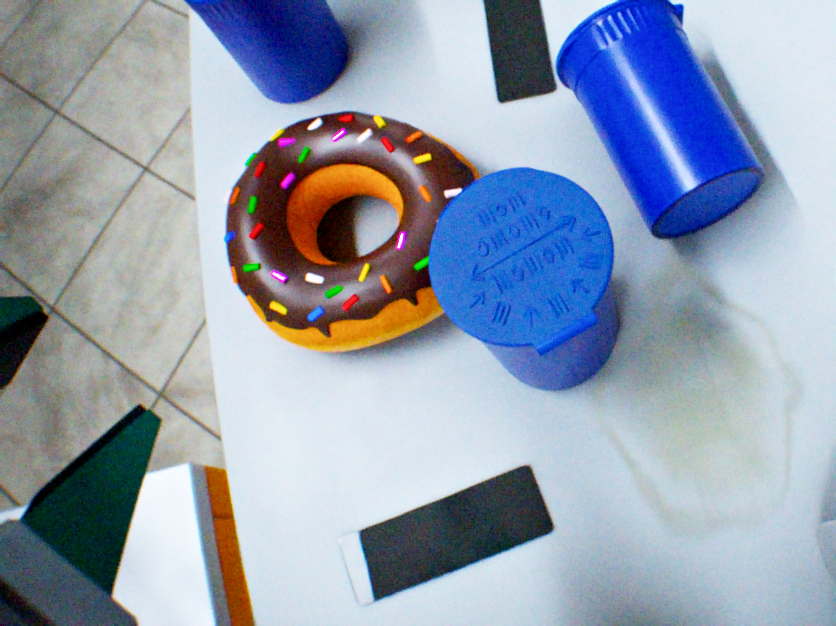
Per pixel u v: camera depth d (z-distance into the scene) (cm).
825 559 24.8
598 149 32.2
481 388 28.2
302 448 27.3
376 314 26.2
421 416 27.8
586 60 28.6
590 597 25.2
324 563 25.6
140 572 35.8
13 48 148.5
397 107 33.2
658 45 28.1
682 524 26.1
